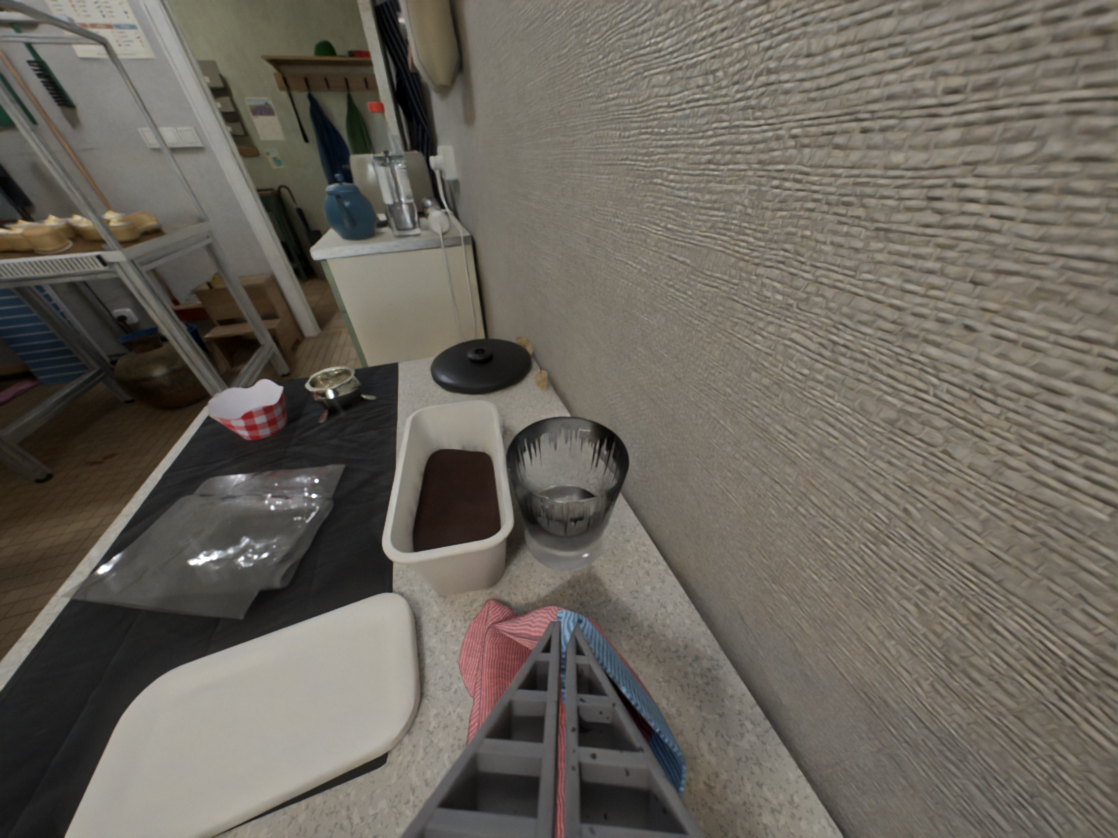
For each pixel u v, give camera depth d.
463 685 0.226
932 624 0.124
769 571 0.192
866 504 0.137
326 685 0.220
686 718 0.210
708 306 0.194
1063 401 0.087
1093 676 0.092
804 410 0.153
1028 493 0.096
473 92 0.626
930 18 0.095
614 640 0.244
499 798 0.078
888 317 0.117
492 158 0.595
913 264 0.109
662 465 0.277
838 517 0.148
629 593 0.269
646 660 0.234
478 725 0.206
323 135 3.299
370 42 1.196
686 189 0.191
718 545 0.230
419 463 0.316
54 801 0.191
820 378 0.143
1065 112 0.079
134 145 1.779
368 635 0.242
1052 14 0.078
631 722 0.085
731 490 0.207
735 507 0.207
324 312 2.950
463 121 0.778
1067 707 0.098
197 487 0.373
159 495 0.366
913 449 0.118
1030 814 0.110
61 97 1.591
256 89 3.067
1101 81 0.074
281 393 0.431
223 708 0.212
